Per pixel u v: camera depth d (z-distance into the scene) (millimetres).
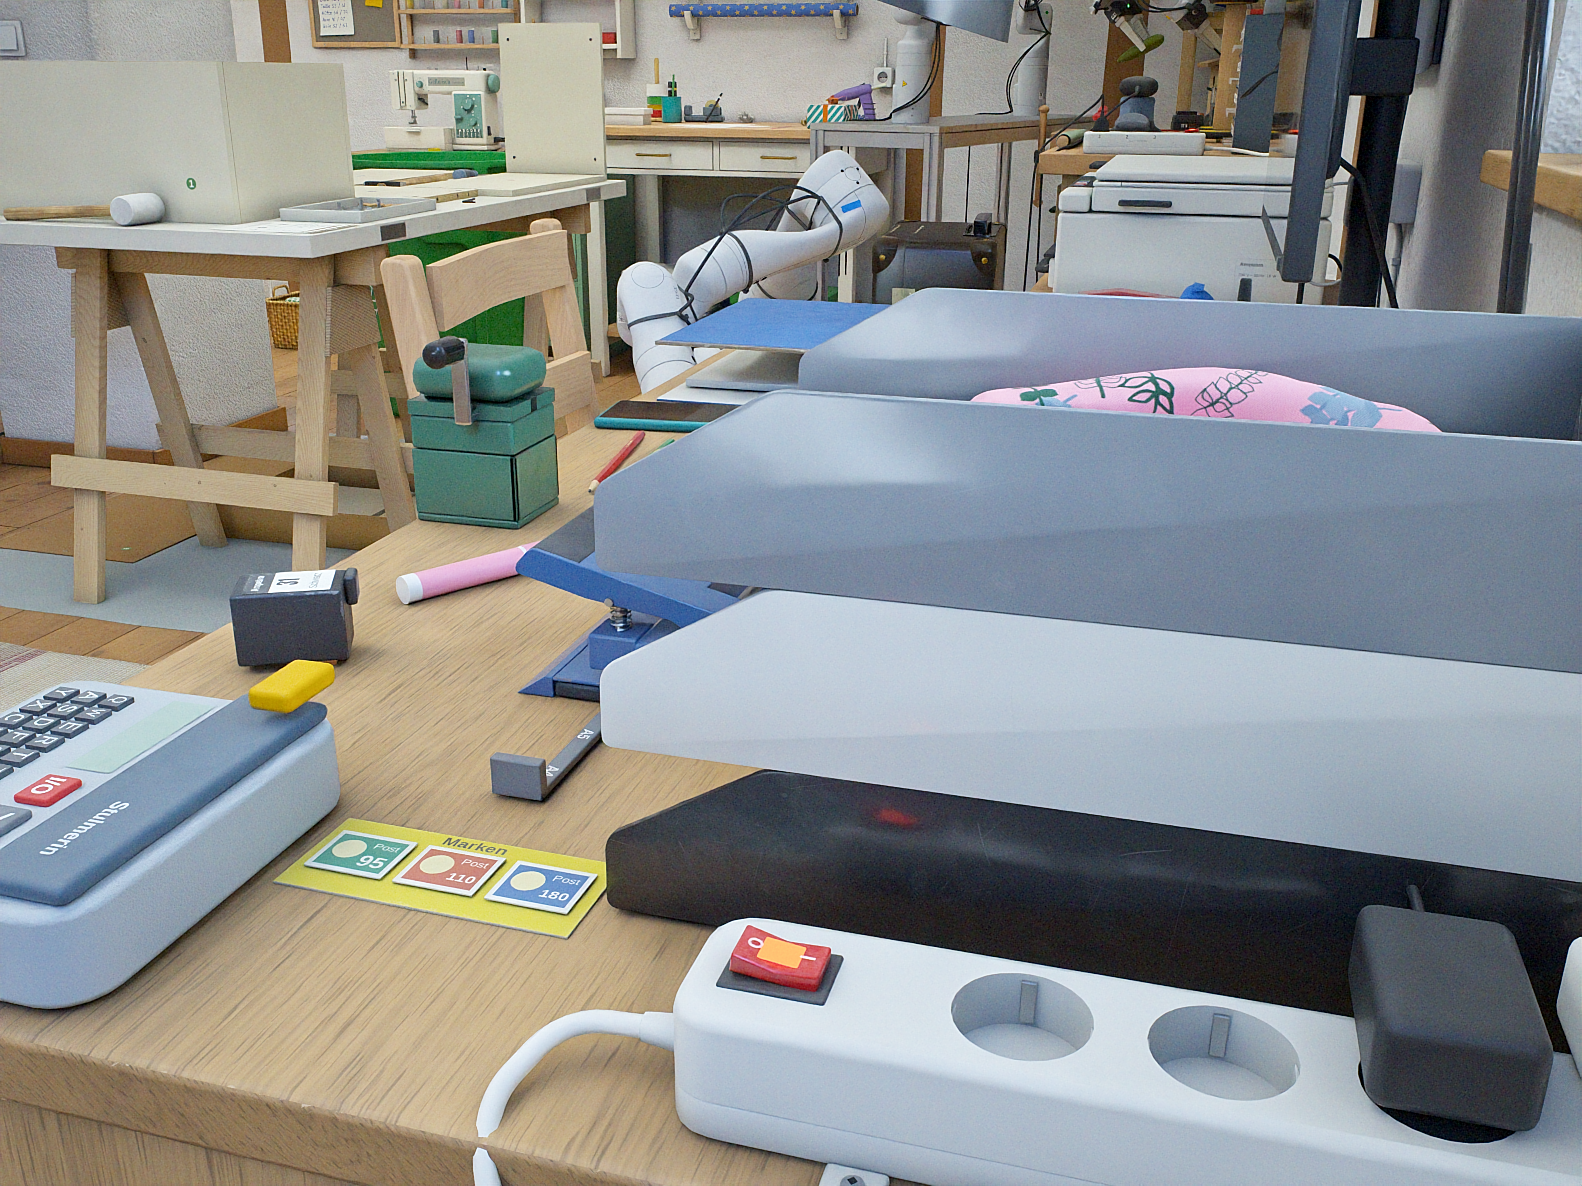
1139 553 412
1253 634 411
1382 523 391
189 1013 453
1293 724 416
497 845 551
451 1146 403
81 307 2808
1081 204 1919
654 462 446
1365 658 404
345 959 482
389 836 557
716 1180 386
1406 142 1757
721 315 1428
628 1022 425
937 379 668
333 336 2658
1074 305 640
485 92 5175
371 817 573
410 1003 459
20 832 486
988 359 658
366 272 2646
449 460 932
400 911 509
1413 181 1614
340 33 5606
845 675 451
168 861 477
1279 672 412
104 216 2657
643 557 458
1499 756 402
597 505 457
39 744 544
